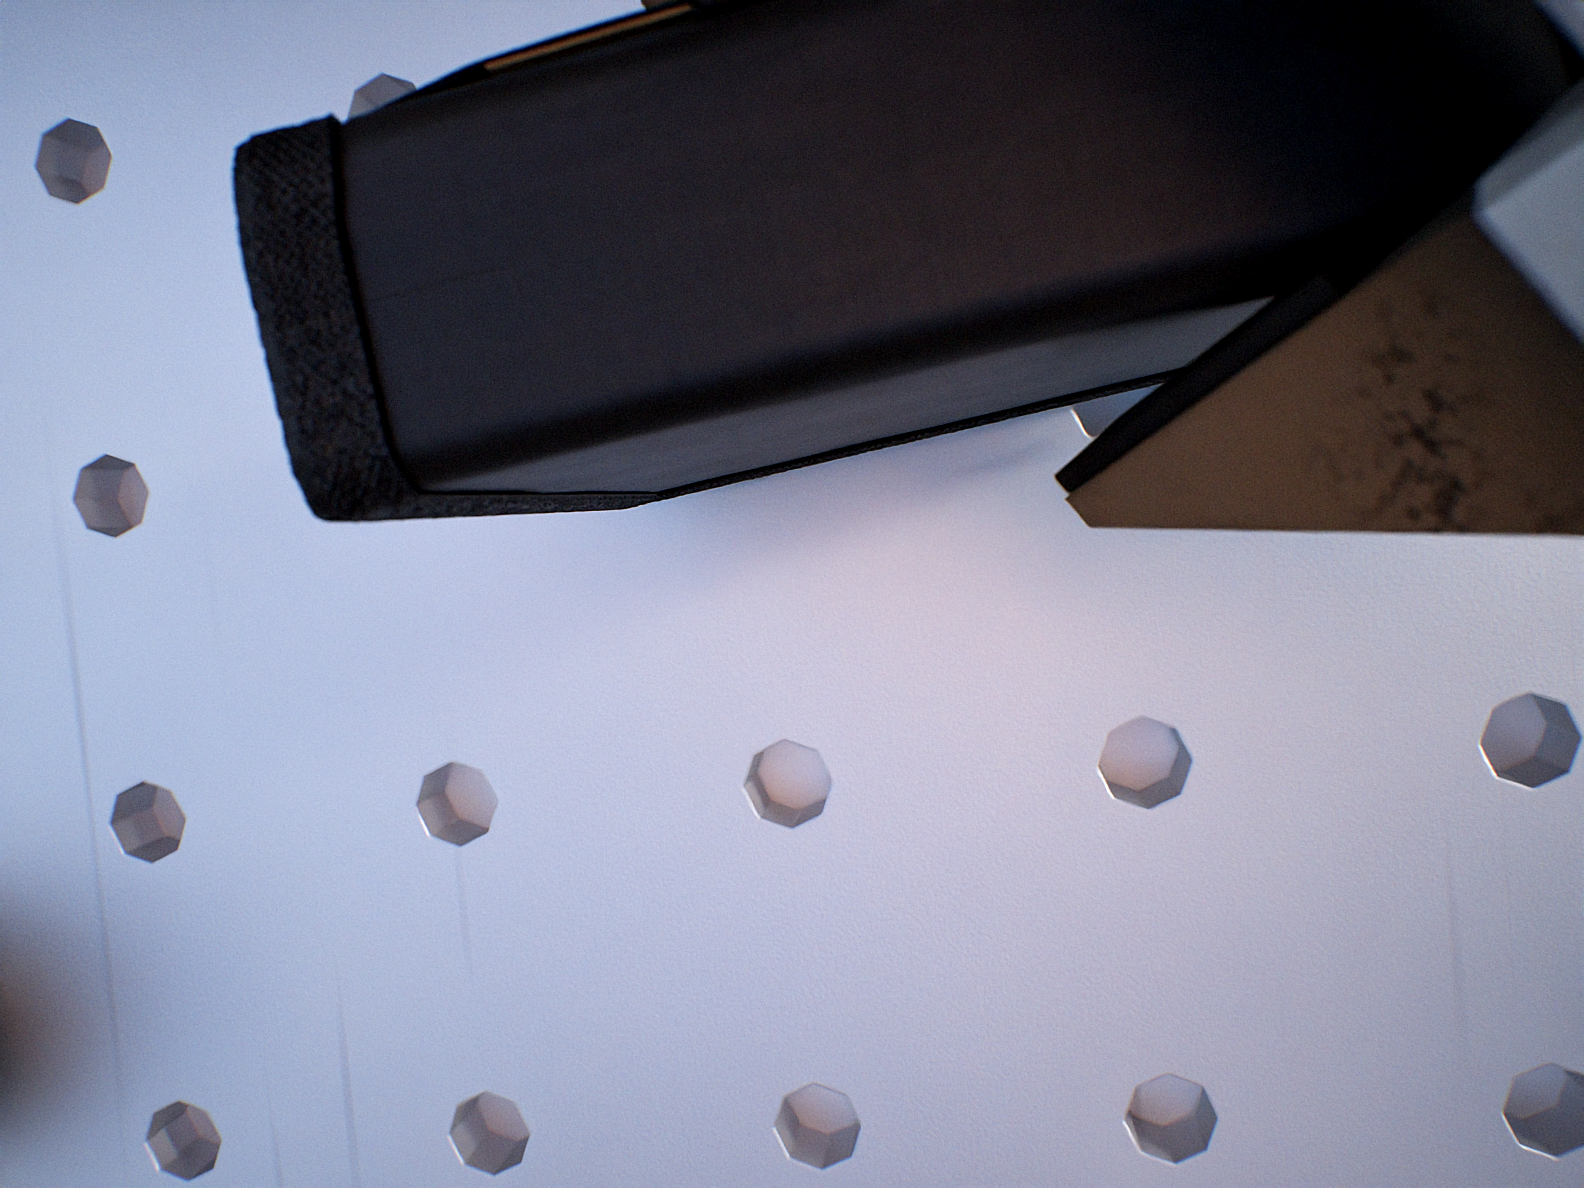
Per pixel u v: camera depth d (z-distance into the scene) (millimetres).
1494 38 86
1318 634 194
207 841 220
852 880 205
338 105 209
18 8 215
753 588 205
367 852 216
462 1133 221
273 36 210
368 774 215
